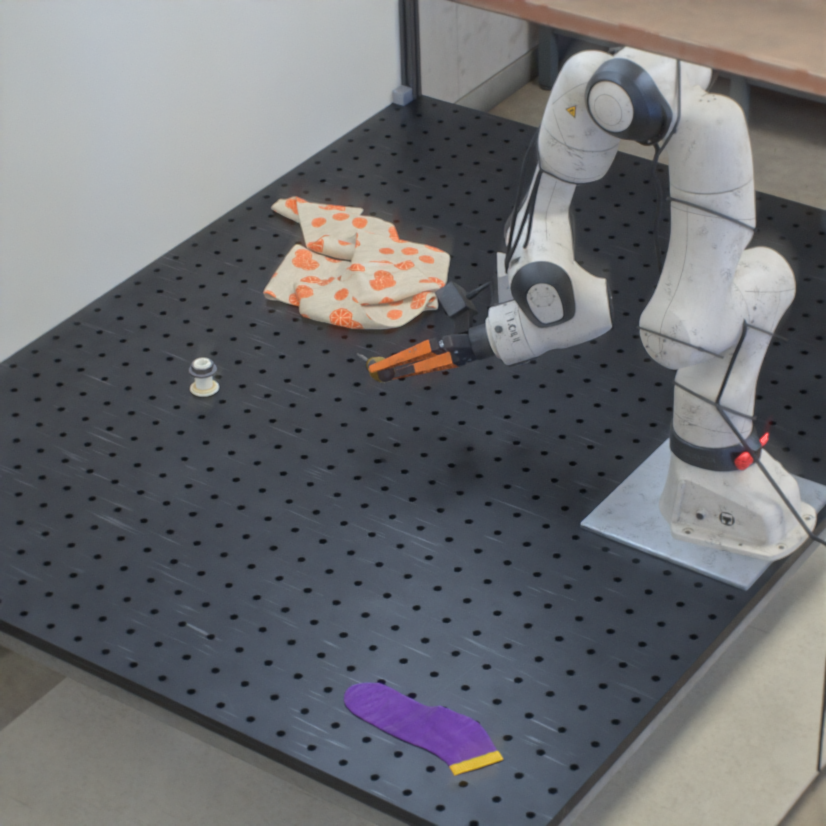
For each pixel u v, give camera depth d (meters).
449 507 3.416
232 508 3.429
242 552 3.341
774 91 6.416
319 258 4.008
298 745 3.001
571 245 3.403
